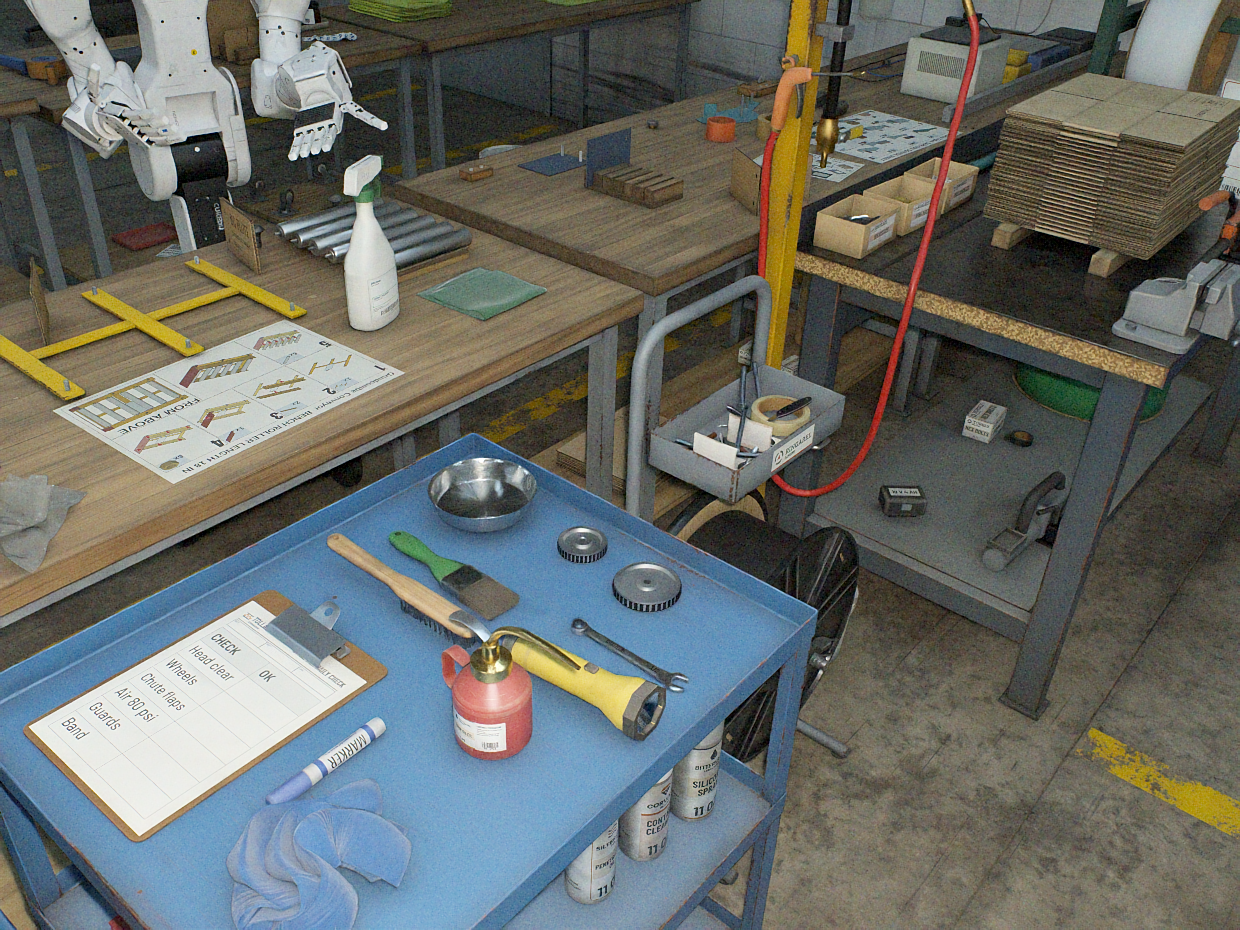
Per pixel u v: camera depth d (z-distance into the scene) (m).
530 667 1.239
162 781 1.109
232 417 1.612
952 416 2.997
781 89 1.912
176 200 2.447
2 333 1.811
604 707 1.180
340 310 1.935
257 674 1.242
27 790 1.098
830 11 4.833
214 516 1.518
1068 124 2.116
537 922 1.358
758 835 1.473
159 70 2.258
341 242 2.079
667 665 1.286
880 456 2.807
